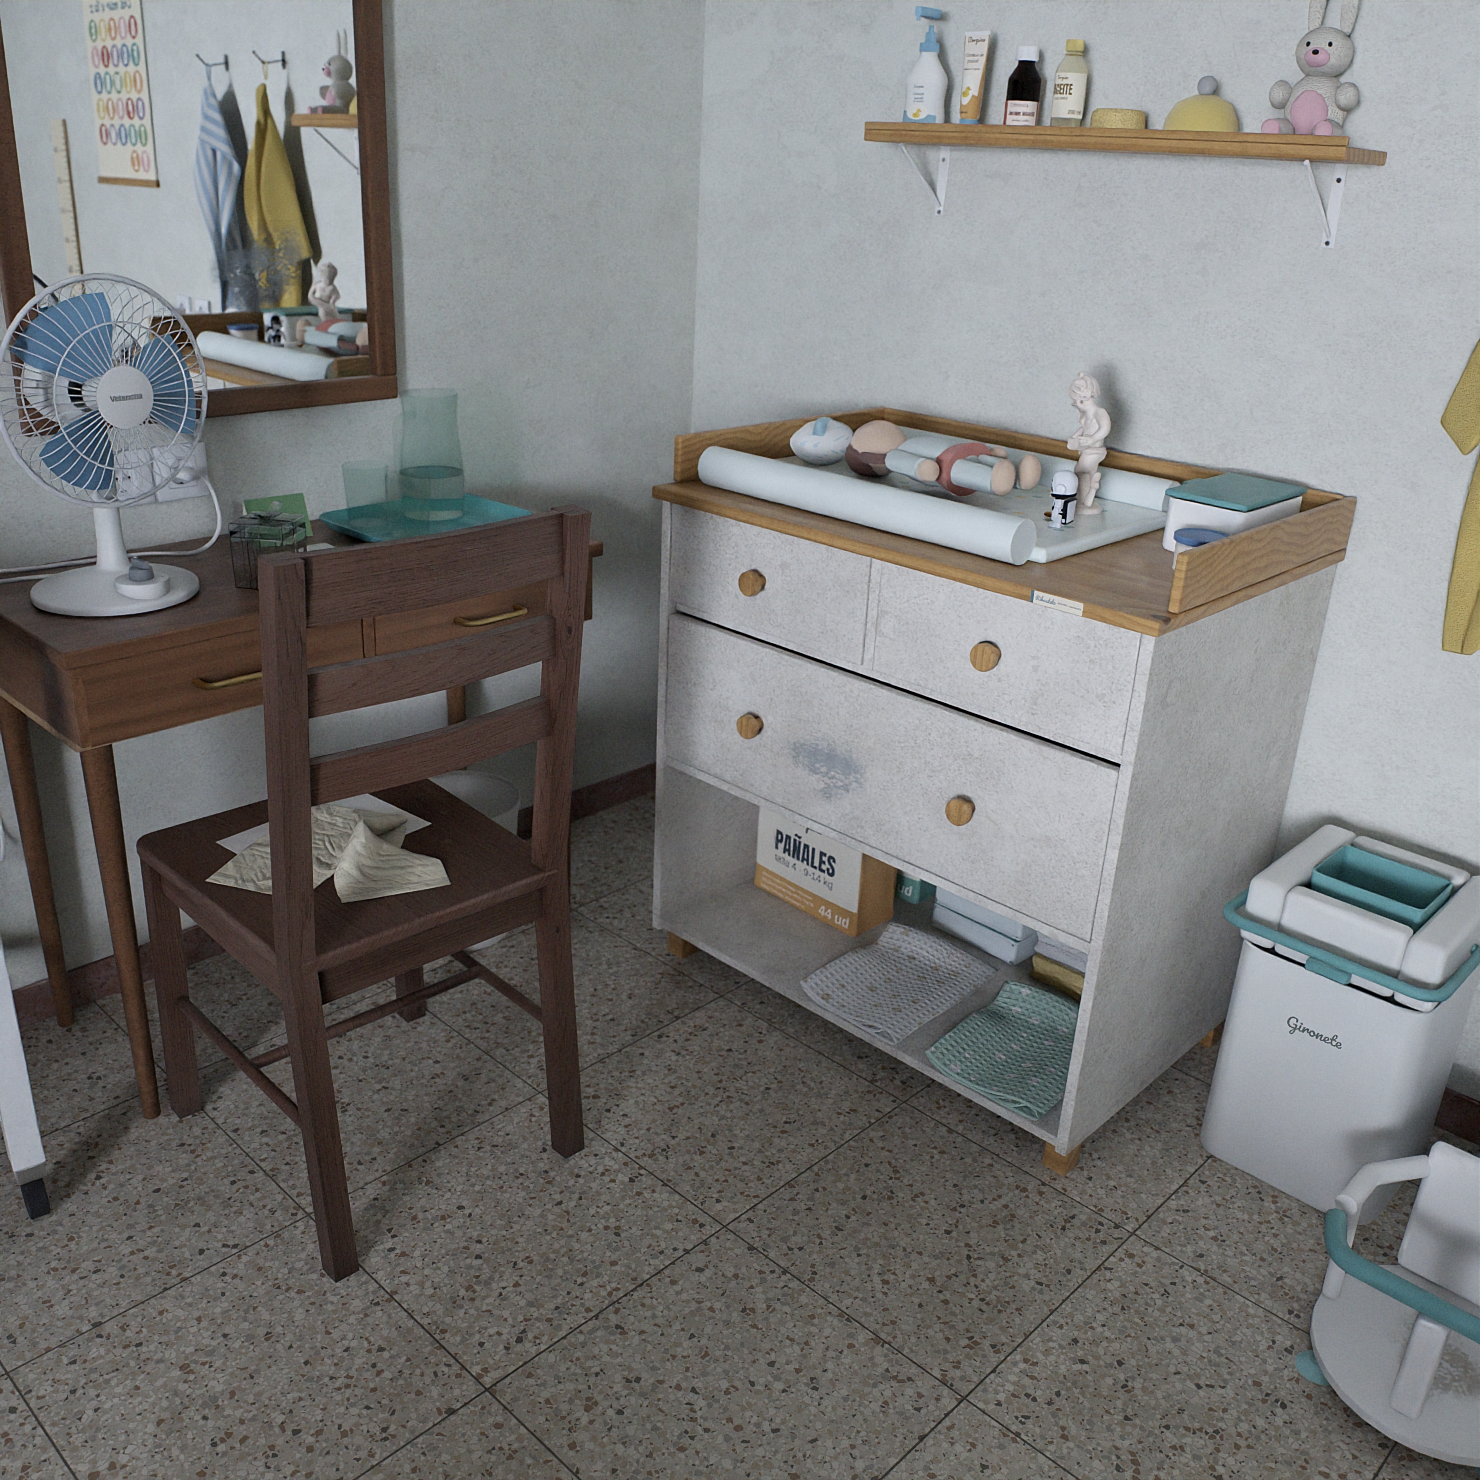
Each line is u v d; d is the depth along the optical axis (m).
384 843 1.837
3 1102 1.732
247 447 2.204
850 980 2.272
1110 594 1.720
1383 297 1.896
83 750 1.767
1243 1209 1.948
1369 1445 1.580
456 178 2.326
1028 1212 1.926
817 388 2.643
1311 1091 1.909
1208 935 2.100
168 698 1.809
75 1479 1.465
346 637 1.980
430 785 2.066
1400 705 2.024
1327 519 1.913
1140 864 1.821
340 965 1.656
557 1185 1.936
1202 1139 2.069
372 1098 2.094
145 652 1.753
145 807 2.264
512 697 2.773
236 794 2.381
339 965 1.655
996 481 1.996
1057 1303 1.770
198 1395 1.576
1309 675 2.078
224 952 2.450
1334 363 1.966
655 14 2.516
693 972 2.462
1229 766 1.949
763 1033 2.299
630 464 2.812
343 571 1.433
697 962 2.493
